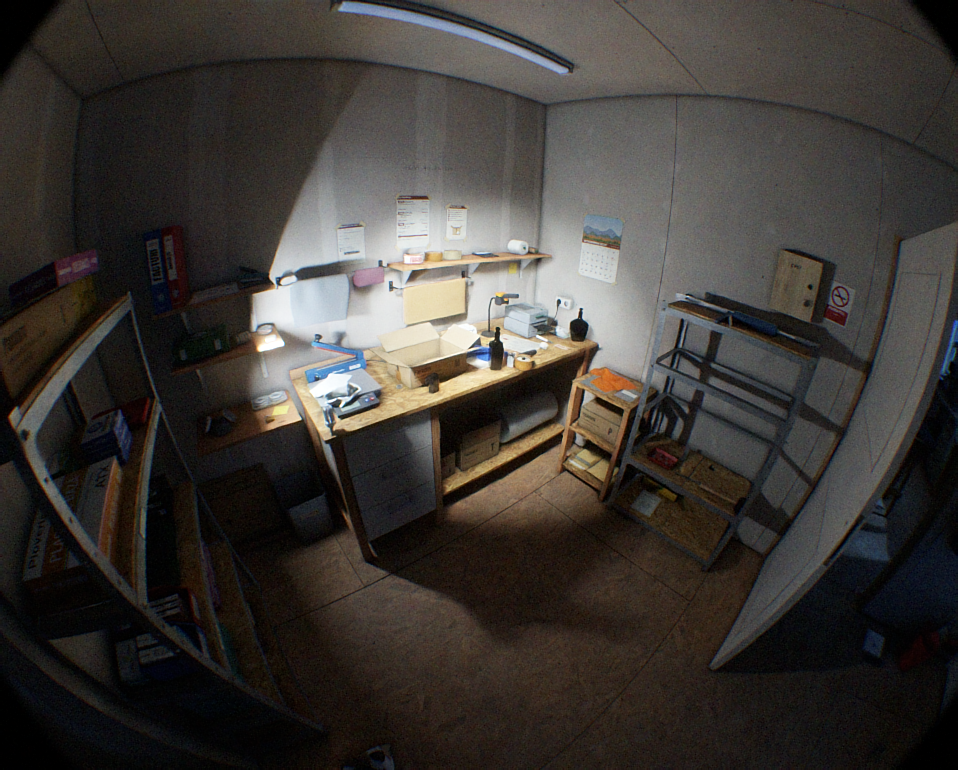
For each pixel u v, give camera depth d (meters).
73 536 0.222
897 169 0.589
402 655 1.282
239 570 1.523
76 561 0.262
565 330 2.371
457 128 1.761
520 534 1.997
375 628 1.393
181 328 1.246
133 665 0.349
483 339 2.295
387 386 1.696
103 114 0.540
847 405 1.160
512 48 1.091
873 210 0.801
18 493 0.247
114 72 0.410
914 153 0.452
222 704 0.539
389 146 1.575
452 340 1.926
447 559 1.816
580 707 1.053
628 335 2.189
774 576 1.175
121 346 1.042
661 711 0.963
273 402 1.594
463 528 2.026
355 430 1.370
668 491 2.107
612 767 0.757
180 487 1.007
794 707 0.703
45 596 0.175
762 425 1.597
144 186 0.876
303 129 1.263
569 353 2.158
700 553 1.665
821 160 0.935
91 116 0.492
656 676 1.136
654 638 1.328
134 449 0.647
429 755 0.848
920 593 0.593
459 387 1.716
